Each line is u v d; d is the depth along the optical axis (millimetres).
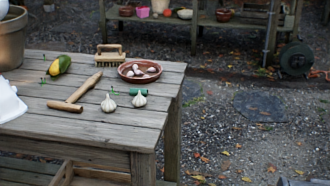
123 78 1423
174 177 1767
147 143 1092
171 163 1732
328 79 3252
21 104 1270
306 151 2396
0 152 2404
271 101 2940
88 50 3862
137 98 1252
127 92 1365
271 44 3407
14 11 1569
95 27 4472
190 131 2598
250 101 2941
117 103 1291
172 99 1337
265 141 2496
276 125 2657
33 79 1453
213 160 2327
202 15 3844
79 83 1422
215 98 3000
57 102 1246
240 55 3749
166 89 1378
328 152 2391
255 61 3596
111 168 1730
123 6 4172
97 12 4995
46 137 1145
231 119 2734
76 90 1374
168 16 3814
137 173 1174
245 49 3882
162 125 1175
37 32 4344
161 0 3818
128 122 1188
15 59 1509
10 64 1504
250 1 5422
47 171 1845
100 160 1207
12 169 1874
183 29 4418
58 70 1438
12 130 1163
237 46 3954
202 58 3690
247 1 5429
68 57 1512
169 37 4191
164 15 3813
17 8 1556
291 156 2355
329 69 3440
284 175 2202
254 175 2205
